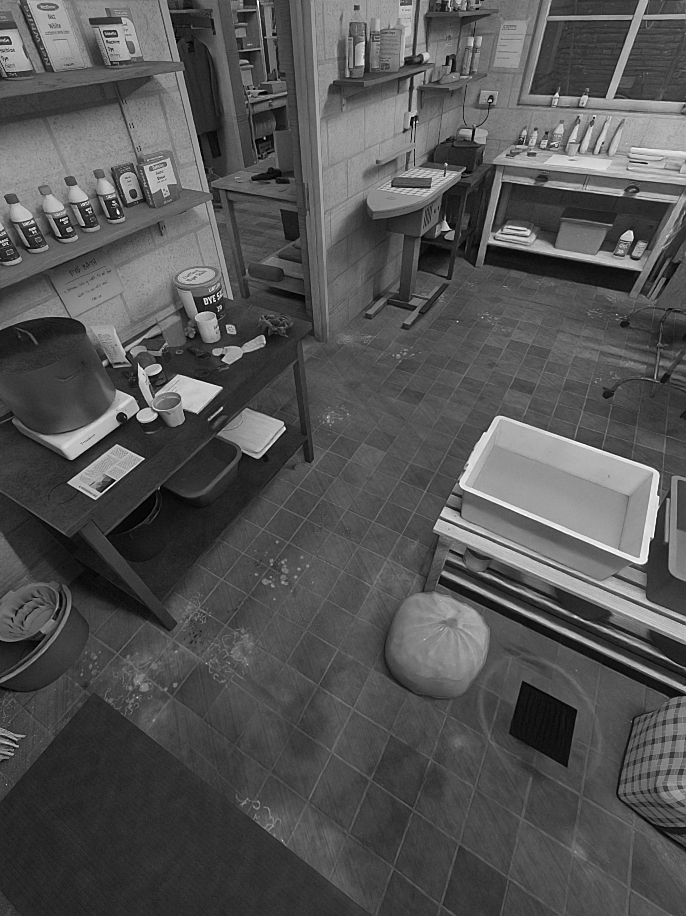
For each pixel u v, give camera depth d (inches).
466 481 53.35
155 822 52.69
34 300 53.51
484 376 113.86
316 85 83.09
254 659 65.76
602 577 50.88
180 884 48.88
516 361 118.28
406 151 114.03
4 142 45.40
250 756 57.33
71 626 63.69
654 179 118.63
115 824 52.60
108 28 44.46
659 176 118.52
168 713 60.96
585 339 125.18
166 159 56.27
